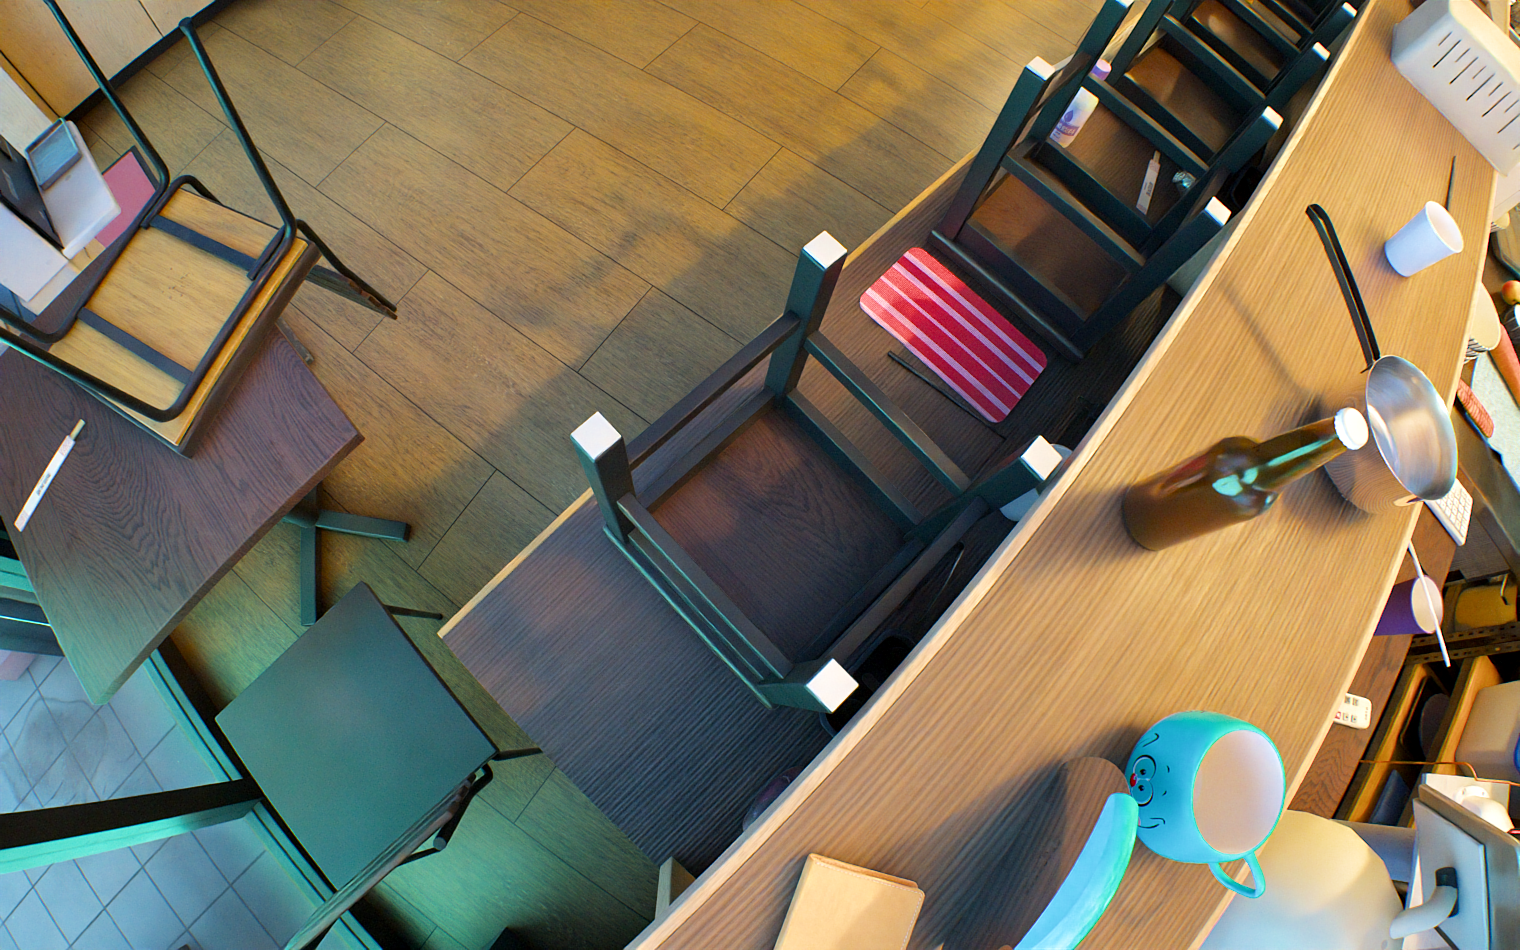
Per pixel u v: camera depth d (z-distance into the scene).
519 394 1.782
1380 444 0.654
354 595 1.170
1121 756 0.549
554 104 2.059
